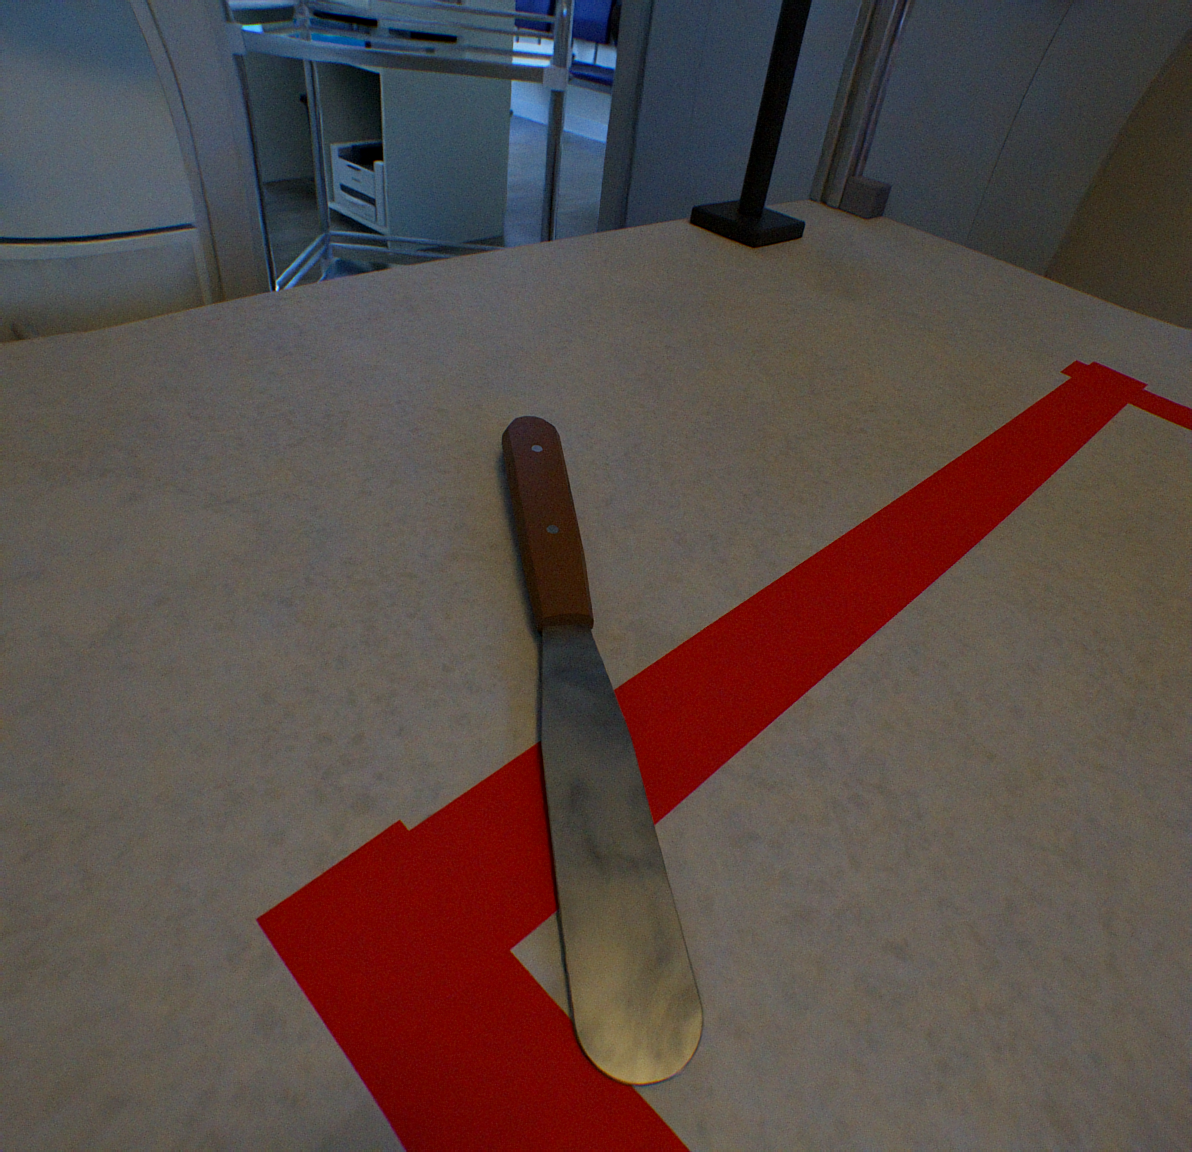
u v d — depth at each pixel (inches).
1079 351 16.47
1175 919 5.94
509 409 11.09
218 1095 4.29
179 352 11.24
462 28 57.26
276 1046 4.49
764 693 7.30
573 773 6.15
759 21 45.25
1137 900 6.01
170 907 5.04
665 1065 4.66
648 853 5.73
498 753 6.41
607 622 7.82
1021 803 6.66
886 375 13.80
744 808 6.29
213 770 5.93
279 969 4.84
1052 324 17.71
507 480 9.64
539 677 7.12
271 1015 4.62
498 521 8.94
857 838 6.20
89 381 10.30
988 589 9.09
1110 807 6.72
